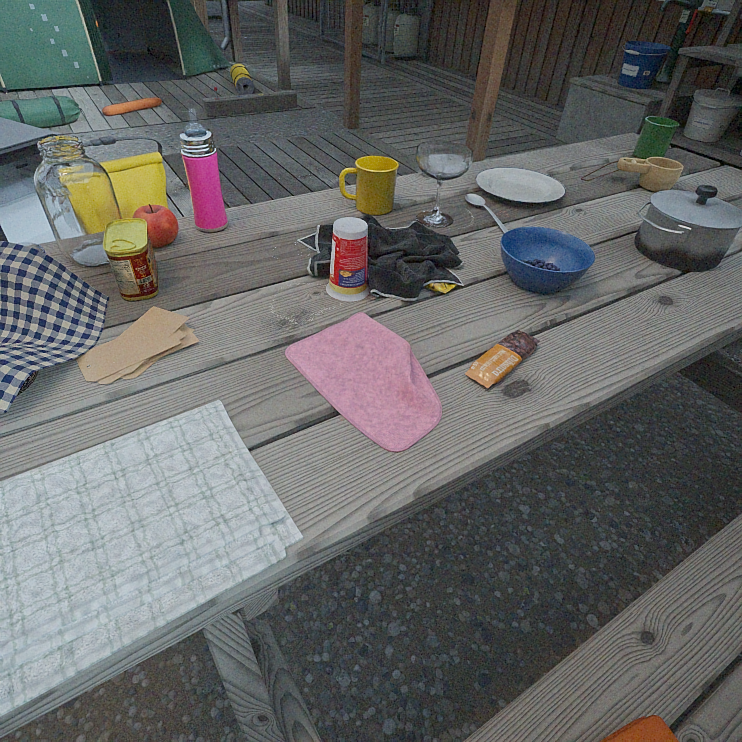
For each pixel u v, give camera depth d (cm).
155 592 41.1
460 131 387.6
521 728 60.5
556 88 457.4
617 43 399.3
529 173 115.8
